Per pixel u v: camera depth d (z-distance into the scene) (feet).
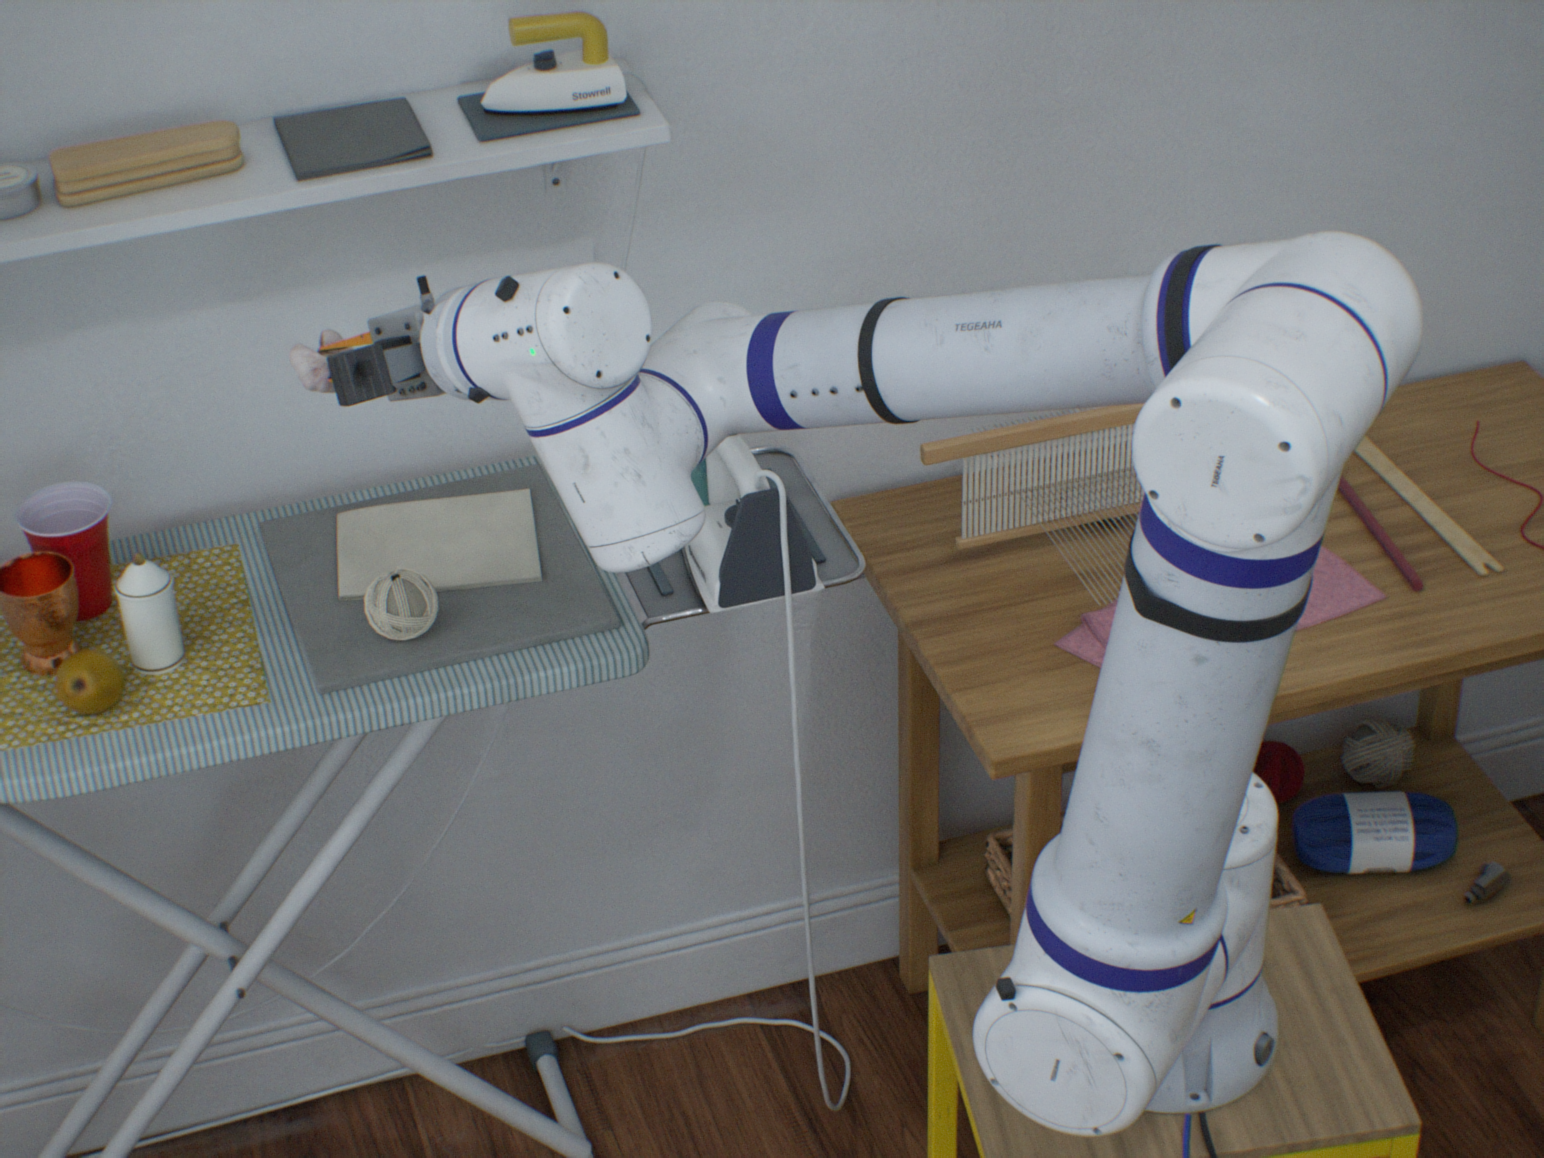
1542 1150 10.968
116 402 9.426
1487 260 10.918
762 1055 11.563
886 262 10.067
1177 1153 8.058
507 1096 10.727
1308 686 9.507
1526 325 11.171
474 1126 11.287
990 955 8.759
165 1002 10.126
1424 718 11.940
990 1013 7.475
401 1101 11.411
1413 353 6.587
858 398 7.343
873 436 10.486
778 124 9.612
